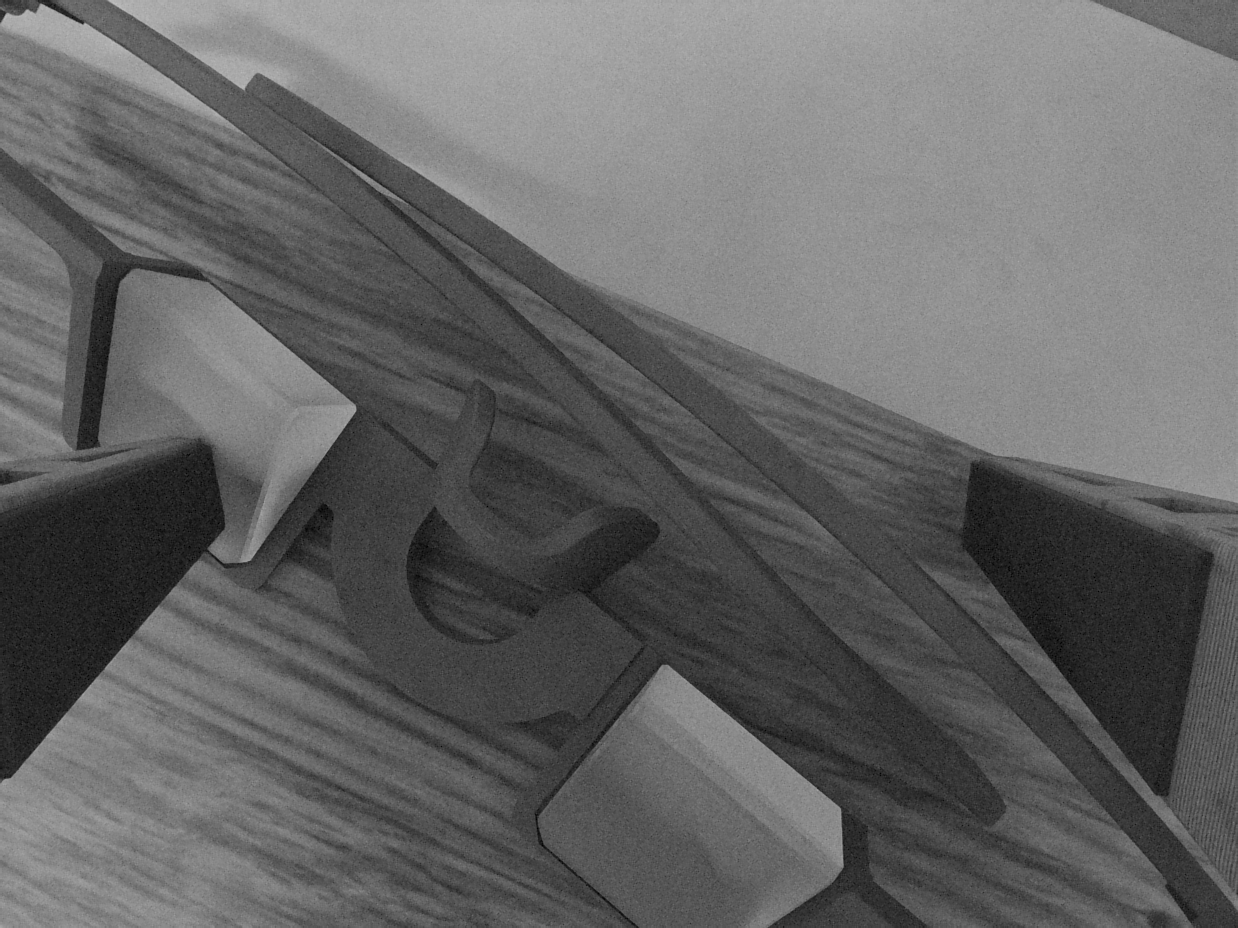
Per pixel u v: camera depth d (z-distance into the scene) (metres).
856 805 0.105
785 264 0.115
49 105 0.114
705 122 0.116
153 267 0.098
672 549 0.108
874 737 0.106
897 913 0.082
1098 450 0.112
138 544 0.082
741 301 0.114
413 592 0.101
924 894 0.104
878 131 0.116
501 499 0.109
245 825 0.105
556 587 0.093
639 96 0.117
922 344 0.114
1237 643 0.060
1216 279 0.114
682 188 0.116
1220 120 0.116
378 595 0.101
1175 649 0.065
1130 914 0.104
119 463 0.081
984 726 0.106
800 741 0.106
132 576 0.081
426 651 0.101
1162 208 0.115
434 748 0.106
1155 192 0.115
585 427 0.082
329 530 0.109
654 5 0.118
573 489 0.109
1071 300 0.114
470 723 0.106
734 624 0.108
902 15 0.118
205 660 0.107
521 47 0.118
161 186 0.113
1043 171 0.116
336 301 0.111
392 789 0.106
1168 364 0.113
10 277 0.112
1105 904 0.104
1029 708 0.077
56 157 0.113
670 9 0.118
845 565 0.108
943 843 0.105
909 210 0.115
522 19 0.118
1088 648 0.076
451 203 0.085
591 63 0.117
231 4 0.118
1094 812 0.105
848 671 0.086
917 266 0.115
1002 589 0.093
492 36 0.118
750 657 0.107
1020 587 0.089
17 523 0.064
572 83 0.117
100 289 0.092
